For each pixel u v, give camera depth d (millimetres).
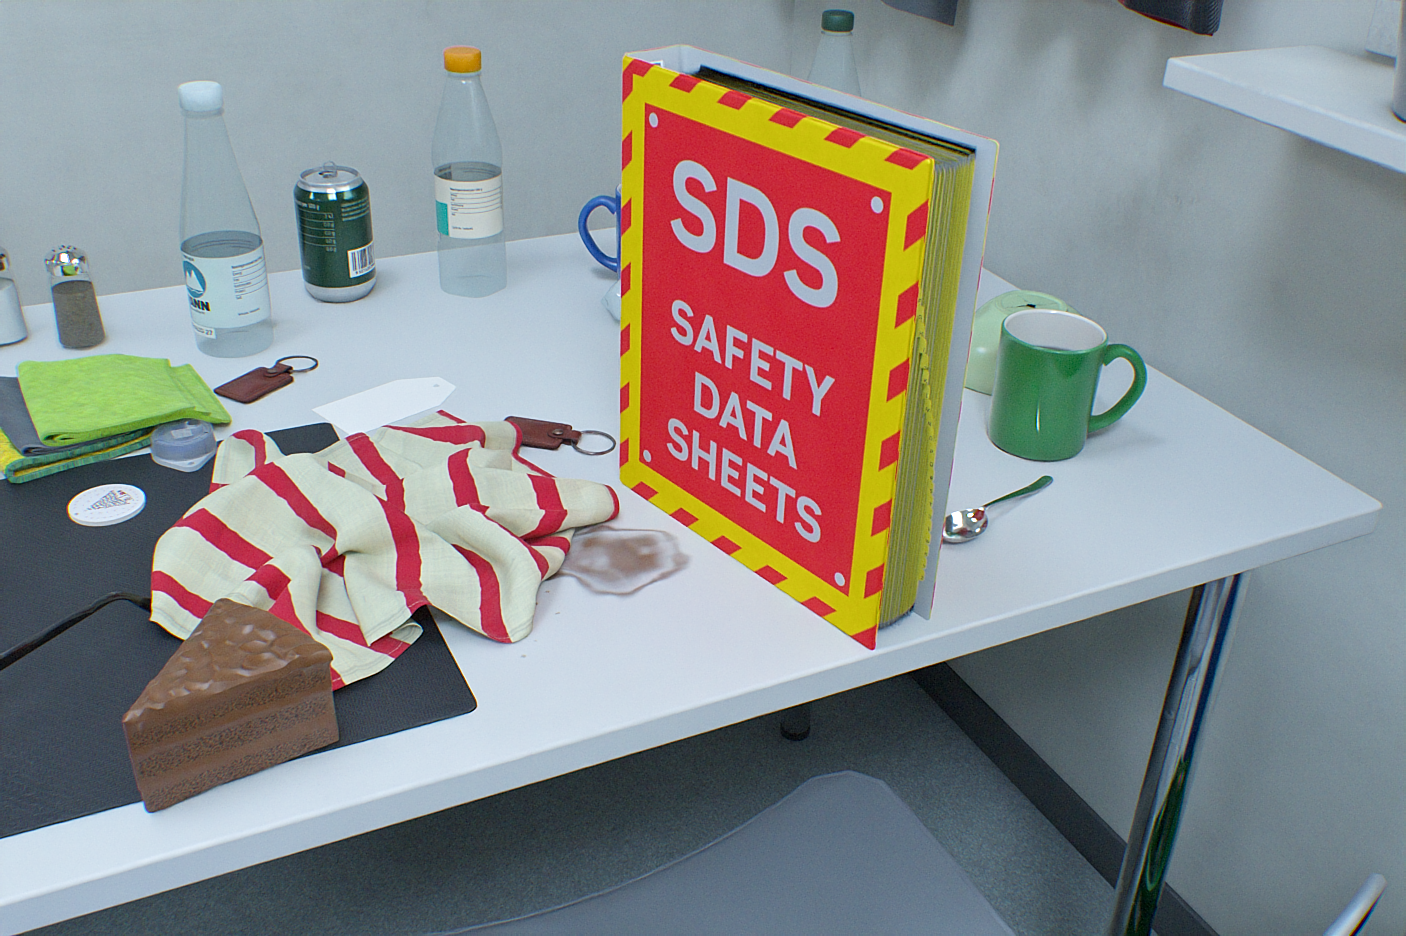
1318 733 1326
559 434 1060
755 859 1061
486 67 1792
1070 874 1673
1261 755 1401
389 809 733
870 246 744
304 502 901
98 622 842
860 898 1022
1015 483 1033
